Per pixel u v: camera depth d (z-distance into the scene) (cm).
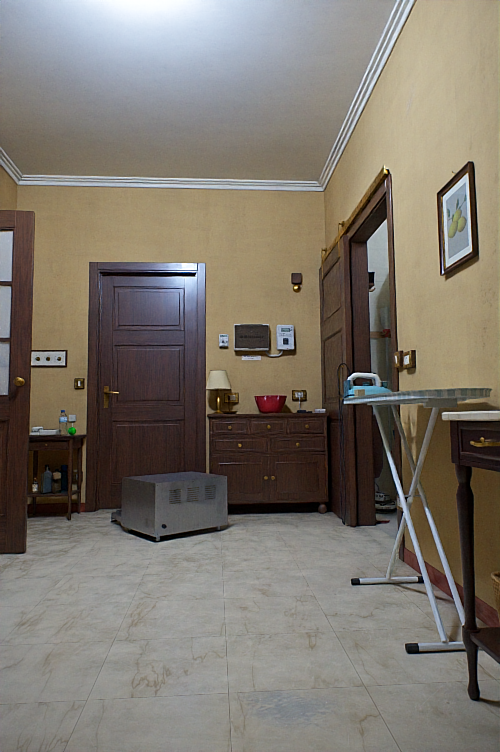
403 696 149.3
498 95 190.5
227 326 474.5
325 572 268.7
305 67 327.6
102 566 284.1
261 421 431.6
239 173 469.1
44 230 470.0
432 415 196.2
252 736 131.4
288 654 176.5
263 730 133.8
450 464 230.7
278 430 431.9
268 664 169.5
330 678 160.0
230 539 343.7
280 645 183.5
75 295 466.9
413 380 273.3
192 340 478.8
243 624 202.4
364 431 386.1
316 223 489.3
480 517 204.8
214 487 371.4
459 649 177.5
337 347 414.6
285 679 159.7
